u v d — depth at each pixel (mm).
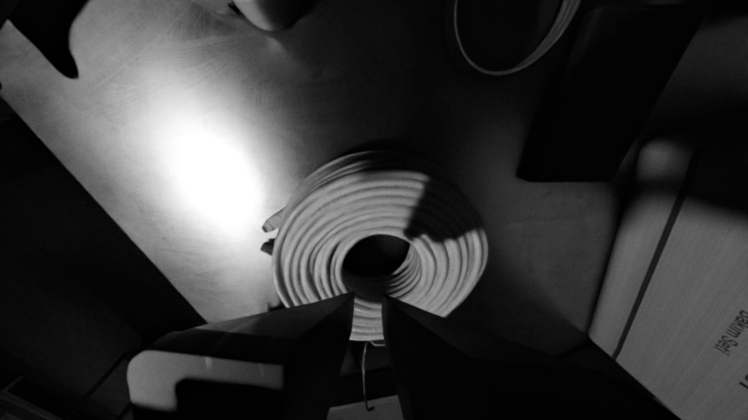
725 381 170
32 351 1627
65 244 1204
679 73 154
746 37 145
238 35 138
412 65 148
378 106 159
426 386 53
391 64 147
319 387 57
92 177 178
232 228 203
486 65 149
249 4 105
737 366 161
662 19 130
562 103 151
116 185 182
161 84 150
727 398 172
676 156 158
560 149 165
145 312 1464
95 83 148
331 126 164
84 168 174
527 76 152
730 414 173
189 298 243
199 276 229
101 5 130
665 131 172
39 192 1064
